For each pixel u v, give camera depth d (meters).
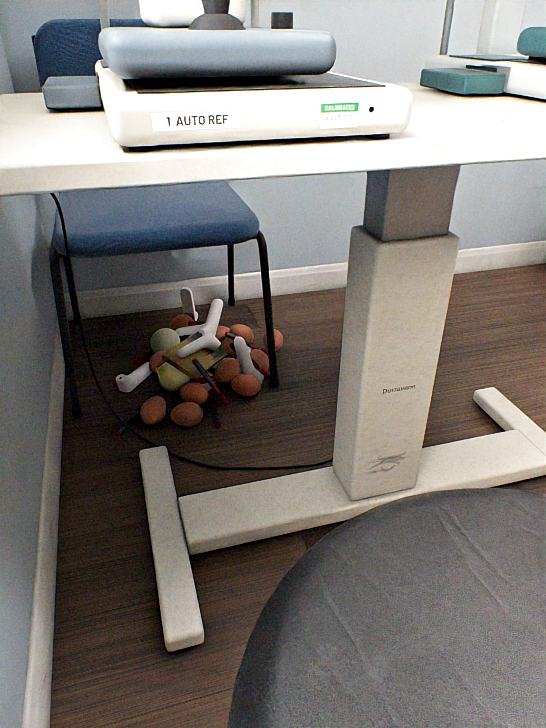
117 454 1.264
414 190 0.792
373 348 0.896
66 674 0.840
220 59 0.469
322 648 0.325
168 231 1.226
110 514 1.111
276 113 0.476
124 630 0.900
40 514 0.988
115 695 0.814
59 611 0.929
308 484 1.113
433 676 0.307
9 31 1.413
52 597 0.929
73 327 1.785
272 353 1.459
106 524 1.089
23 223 1.299
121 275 1.811
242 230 1.269
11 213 1.160
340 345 1.689
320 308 1.905
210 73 0.477
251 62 0.477
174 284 1.870
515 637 0.326
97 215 1.264
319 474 1.137
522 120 0.627
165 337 1.571
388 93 0.498
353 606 0.347
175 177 0.475
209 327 1.628
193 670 0.845
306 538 1.060
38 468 1.040
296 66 0.490
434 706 0.294
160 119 0.453
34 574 0.879
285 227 1.886
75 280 1.778
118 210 1.294
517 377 1.539
